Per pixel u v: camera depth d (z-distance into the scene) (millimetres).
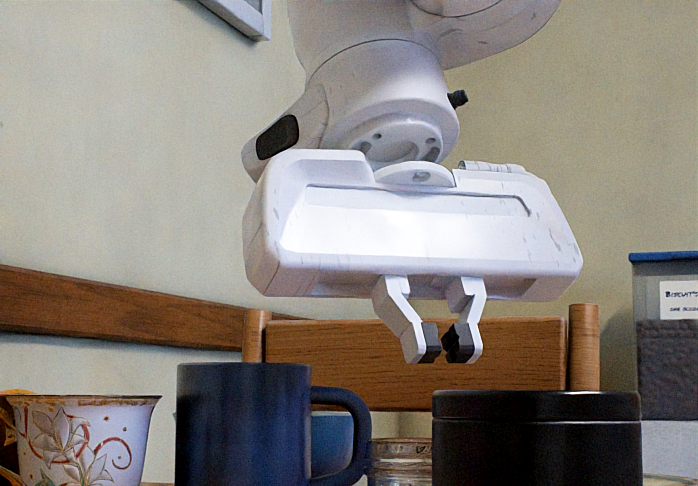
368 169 681
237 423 682
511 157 2328
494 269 675
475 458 415
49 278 1163
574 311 1102
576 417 408
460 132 2368
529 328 1106
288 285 643
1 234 1118
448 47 749
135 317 1322
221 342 1533
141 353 1365
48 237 1193
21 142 1154
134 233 1359
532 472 405
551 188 2294
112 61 1326
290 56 1847
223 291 1582
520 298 707
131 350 1343
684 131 2225
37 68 1185
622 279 2229
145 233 1384
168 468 1417
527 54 2342
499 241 687
